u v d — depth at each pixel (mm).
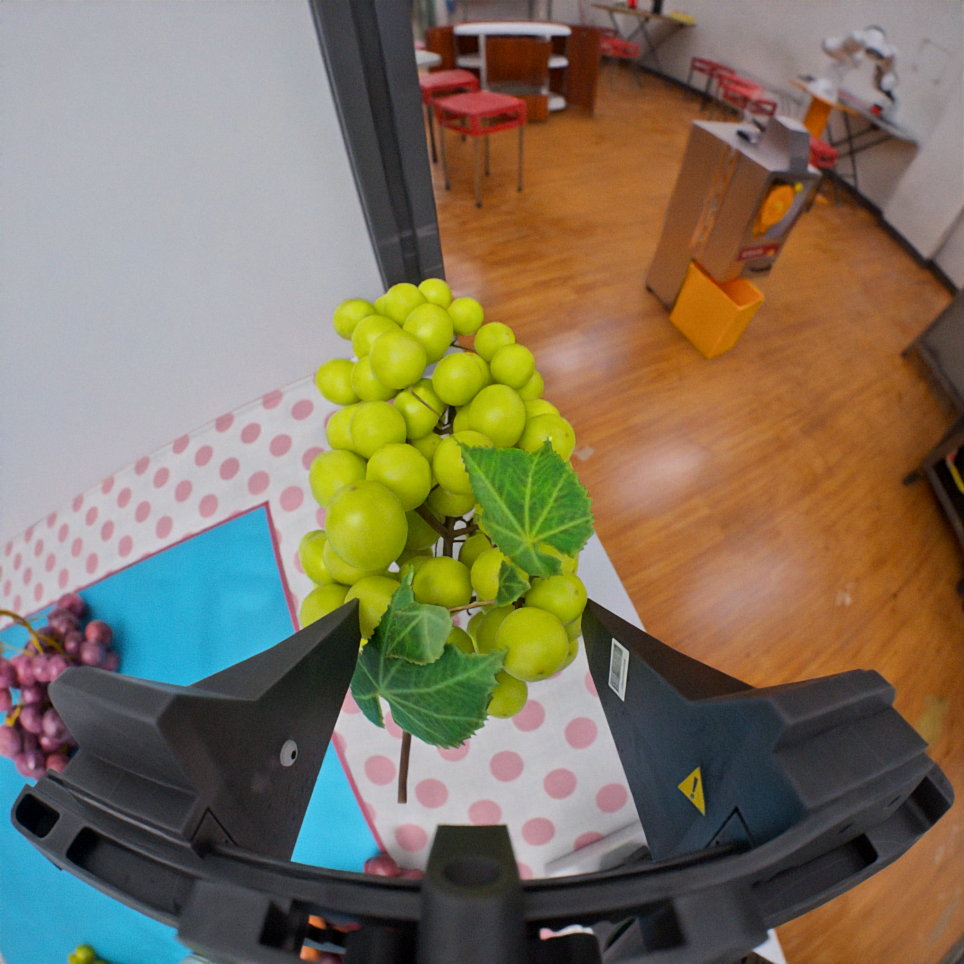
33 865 144
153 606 265
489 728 230
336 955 135
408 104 153
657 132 2144
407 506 130
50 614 217
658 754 71
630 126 2173
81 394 232
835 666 853
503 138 2048
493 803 210
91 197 135
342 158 196
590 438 1175
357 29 111
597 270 1472
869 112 1226
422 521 157
